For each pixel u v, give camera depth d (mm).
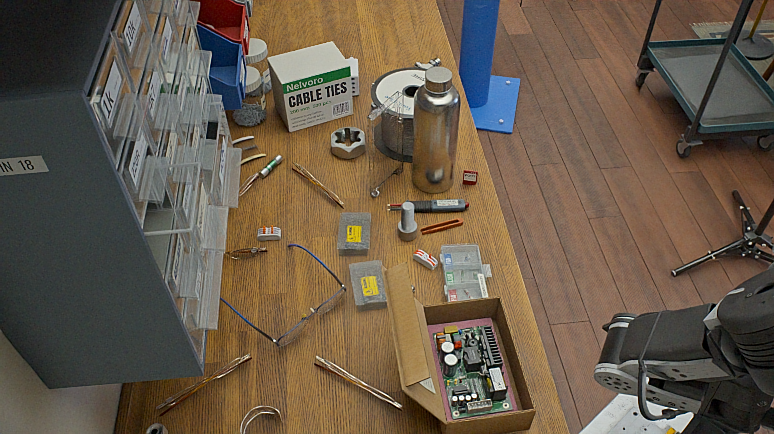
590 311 2012
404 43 1418
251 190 1111
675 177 2416
